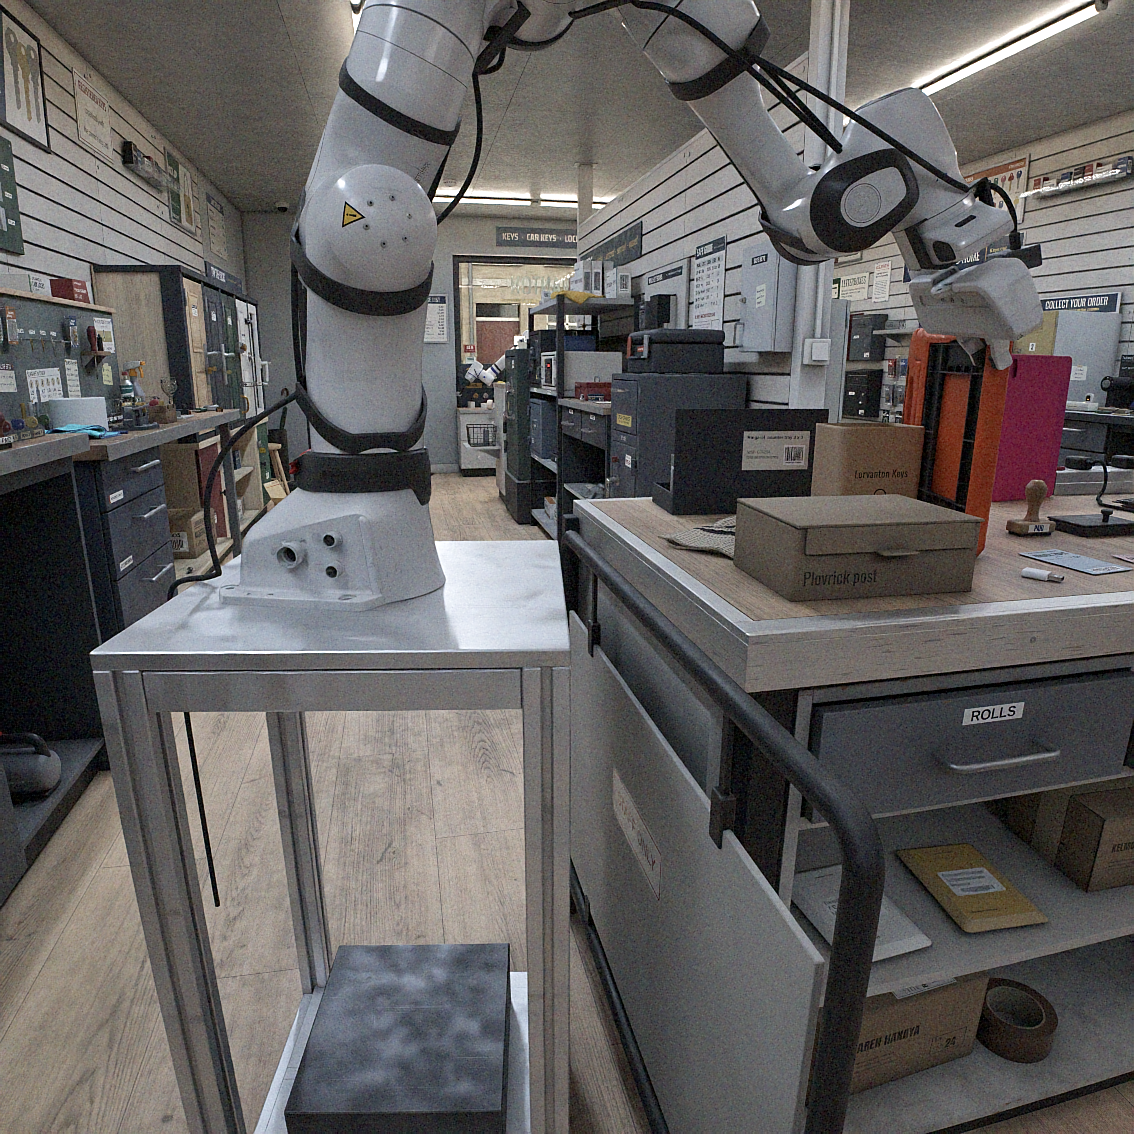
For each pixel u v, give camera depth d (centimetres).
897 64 333.8
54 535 180.3
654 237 374.9
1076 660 79.1
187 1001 68.0
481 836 172.1
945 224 76.4
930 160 74.2
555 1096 72.5
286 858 104.0
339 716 231.1
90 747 189.2
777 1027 55.5
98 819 175.7
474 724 226.6
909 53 321.0
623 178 558.0
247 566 72.2
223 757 205.7
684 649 70.5
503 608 70.3
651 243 379.8
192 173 502.2
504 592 75.2
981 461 87.8
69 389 259.3
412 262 61.3
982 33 297.3
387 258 59.8
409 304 64.7
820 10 217.9
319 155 68.8
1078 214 413.4
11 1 254.2
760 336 254.0
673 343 272.2
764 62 69.9
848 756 73.4
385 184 58.4
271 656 59.5
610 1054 115.8
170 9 278.4
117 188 361.3
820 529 72.6
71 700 191.0
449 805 184.3
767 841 74.8
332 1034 90.4
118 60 324.2
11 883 135.1
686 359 272.7
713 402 277.5
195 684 60.1
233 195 599.5
